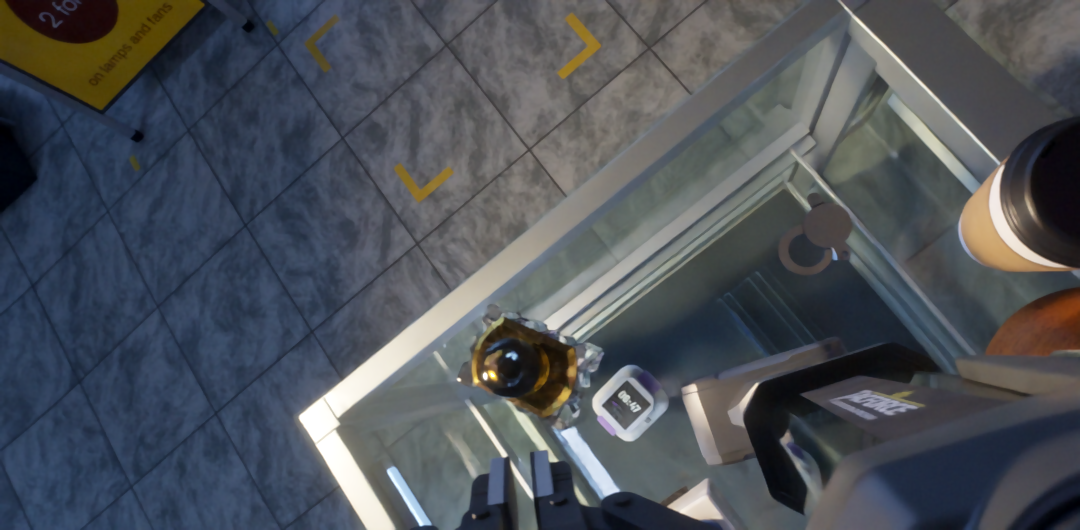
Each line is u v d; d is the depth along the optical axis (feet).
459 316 1.480
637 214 4.517
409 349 1.505
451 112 4.971
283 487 5.051
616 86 4.644
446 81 5.007
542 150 4.747
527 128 4.795
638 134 4.569
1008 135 1.217
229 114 5.529
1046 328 1.069
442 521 4.682
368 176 5.110
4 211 6.153
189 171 5.587
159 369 5.477
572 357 1.249
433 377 4.806
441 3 5.084
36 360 5.872
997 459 0.208
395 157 5.063
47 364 5.832
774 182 2.675
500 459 0.773
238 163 5.453
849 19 1.341
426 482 4.743
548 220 1.445
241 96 5.513
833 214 1.247
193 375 5.375
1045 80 3.921
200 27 5.717
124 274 5.679
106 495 5.514
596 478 2.799
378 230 5.042
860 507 0.221
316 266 5.158
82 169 5.940
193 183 5.562
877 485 0.220
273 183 5.340
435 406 2.054
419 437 4.790
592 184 1.426
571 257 4.613
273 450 5.105
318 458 4.993
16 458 5.817
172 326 5.480
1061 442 0.199
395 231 5.003
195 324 5.417
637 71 4.614
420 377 4.833
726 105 1.370
